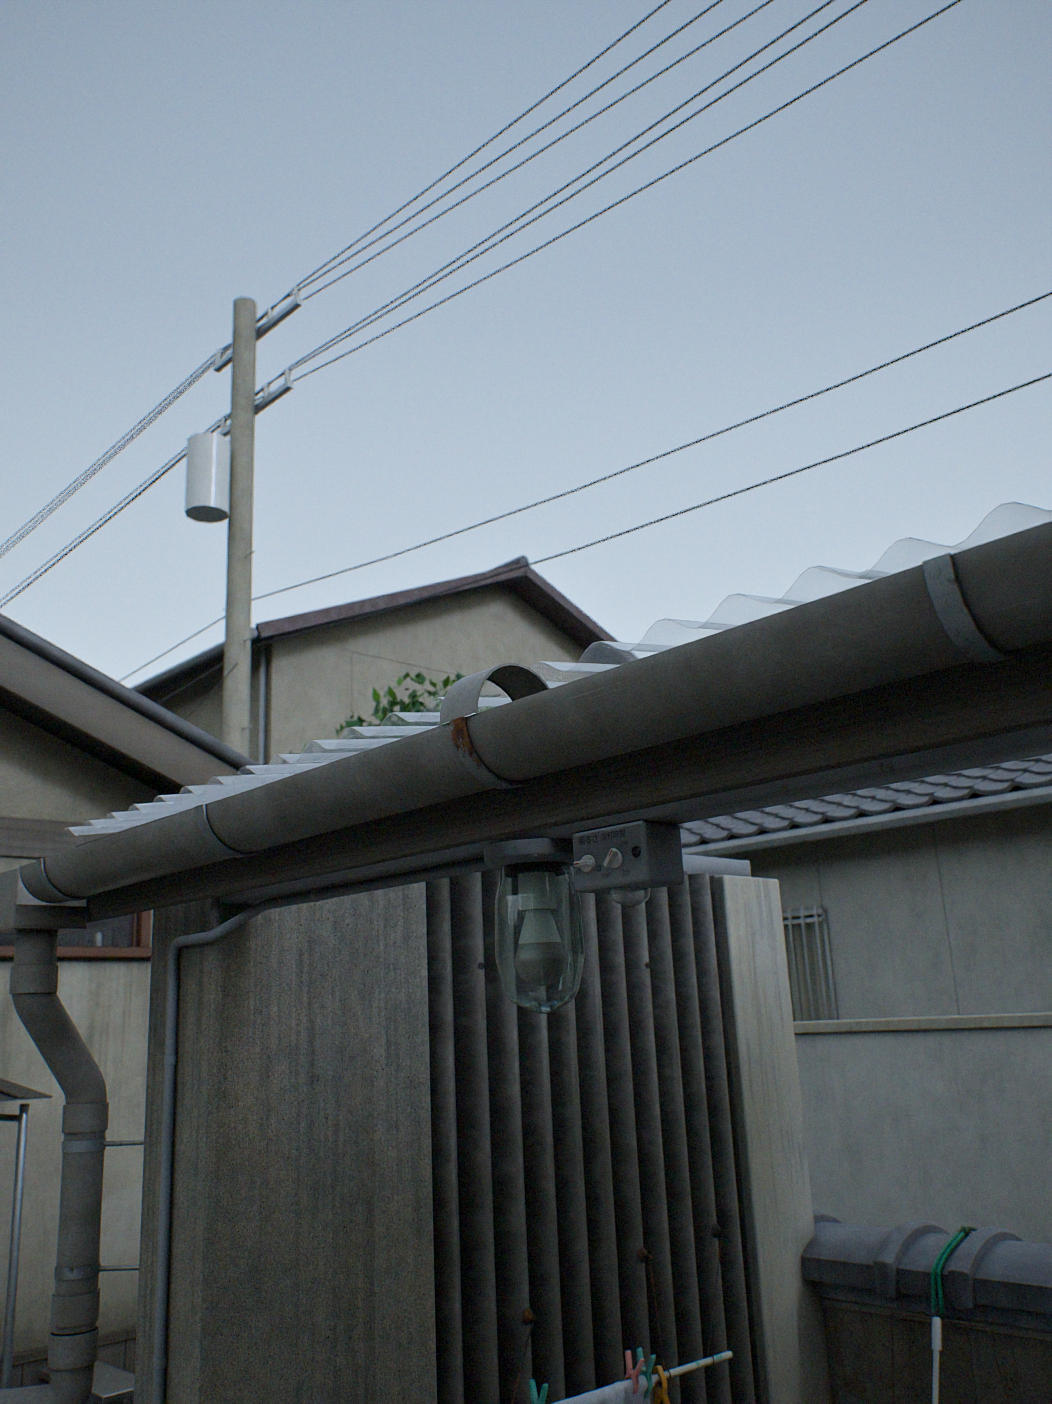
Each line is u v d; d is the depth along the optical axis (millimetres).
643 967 2371
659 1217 2245
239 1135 1665
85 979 3929
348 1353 1707
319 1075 1777
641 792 1021
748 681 841
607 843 1184
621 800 1036
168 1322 1627
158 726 4040
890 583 753
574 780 1082
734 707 867
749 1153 2463
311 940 1821
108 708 3926
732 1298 2351
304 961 1804
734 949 2583
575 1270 2076
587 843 1204
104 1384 3349
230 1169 1645
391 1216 1809
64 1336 1683
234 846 1356
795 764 911
